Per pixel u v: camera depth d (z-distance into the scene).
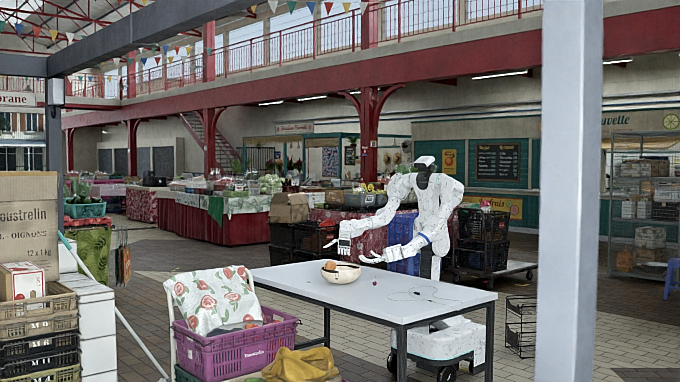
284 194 8.077
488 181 13.026
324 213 8.052
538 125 11.991
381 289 3.385
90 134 37.703
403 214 7.416
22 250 3.137
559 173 1.041
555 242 1.052
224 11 1.984
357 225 3.848
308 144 16.634
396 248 3.650
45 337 2.880
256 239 10.599
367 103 14.054
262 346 3.125
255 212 10.573
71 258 3.645
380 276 3.759
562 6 1.022
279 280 3.632
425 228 3.804
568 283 1.035
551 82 1.045
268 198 10.727
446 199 3.787
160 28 2.281
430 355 3.875
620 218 7.508
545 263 1.068
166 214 12.493
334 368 3.003
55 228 3.246
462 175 13.564
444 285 3.488
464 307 3.087
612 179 7.549
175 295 3.247
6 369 2.778
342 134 15.541
